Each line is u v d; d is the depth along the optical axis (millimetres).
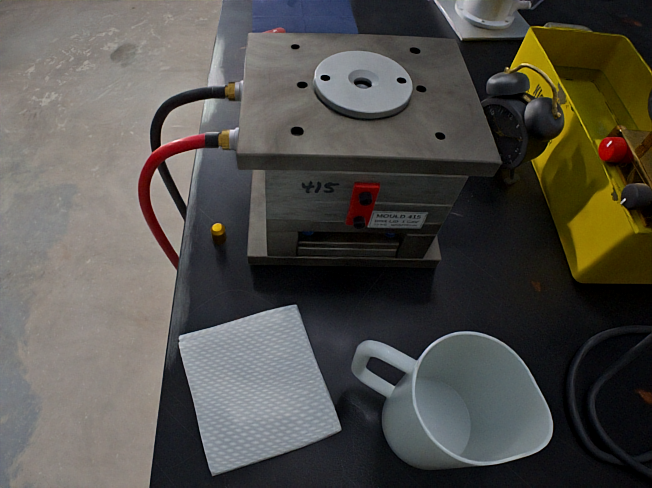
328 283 547
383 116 404
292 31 824
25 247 1645
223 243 582
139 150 1875
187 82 2097
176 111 1992
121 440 1275
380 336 509
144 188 507
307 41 474
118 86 2112
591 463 420
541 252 556
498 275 541
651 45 801
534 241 565
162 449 453
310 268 558
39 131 1978
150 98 2049
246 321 521
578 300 518
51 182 1808
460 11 825
